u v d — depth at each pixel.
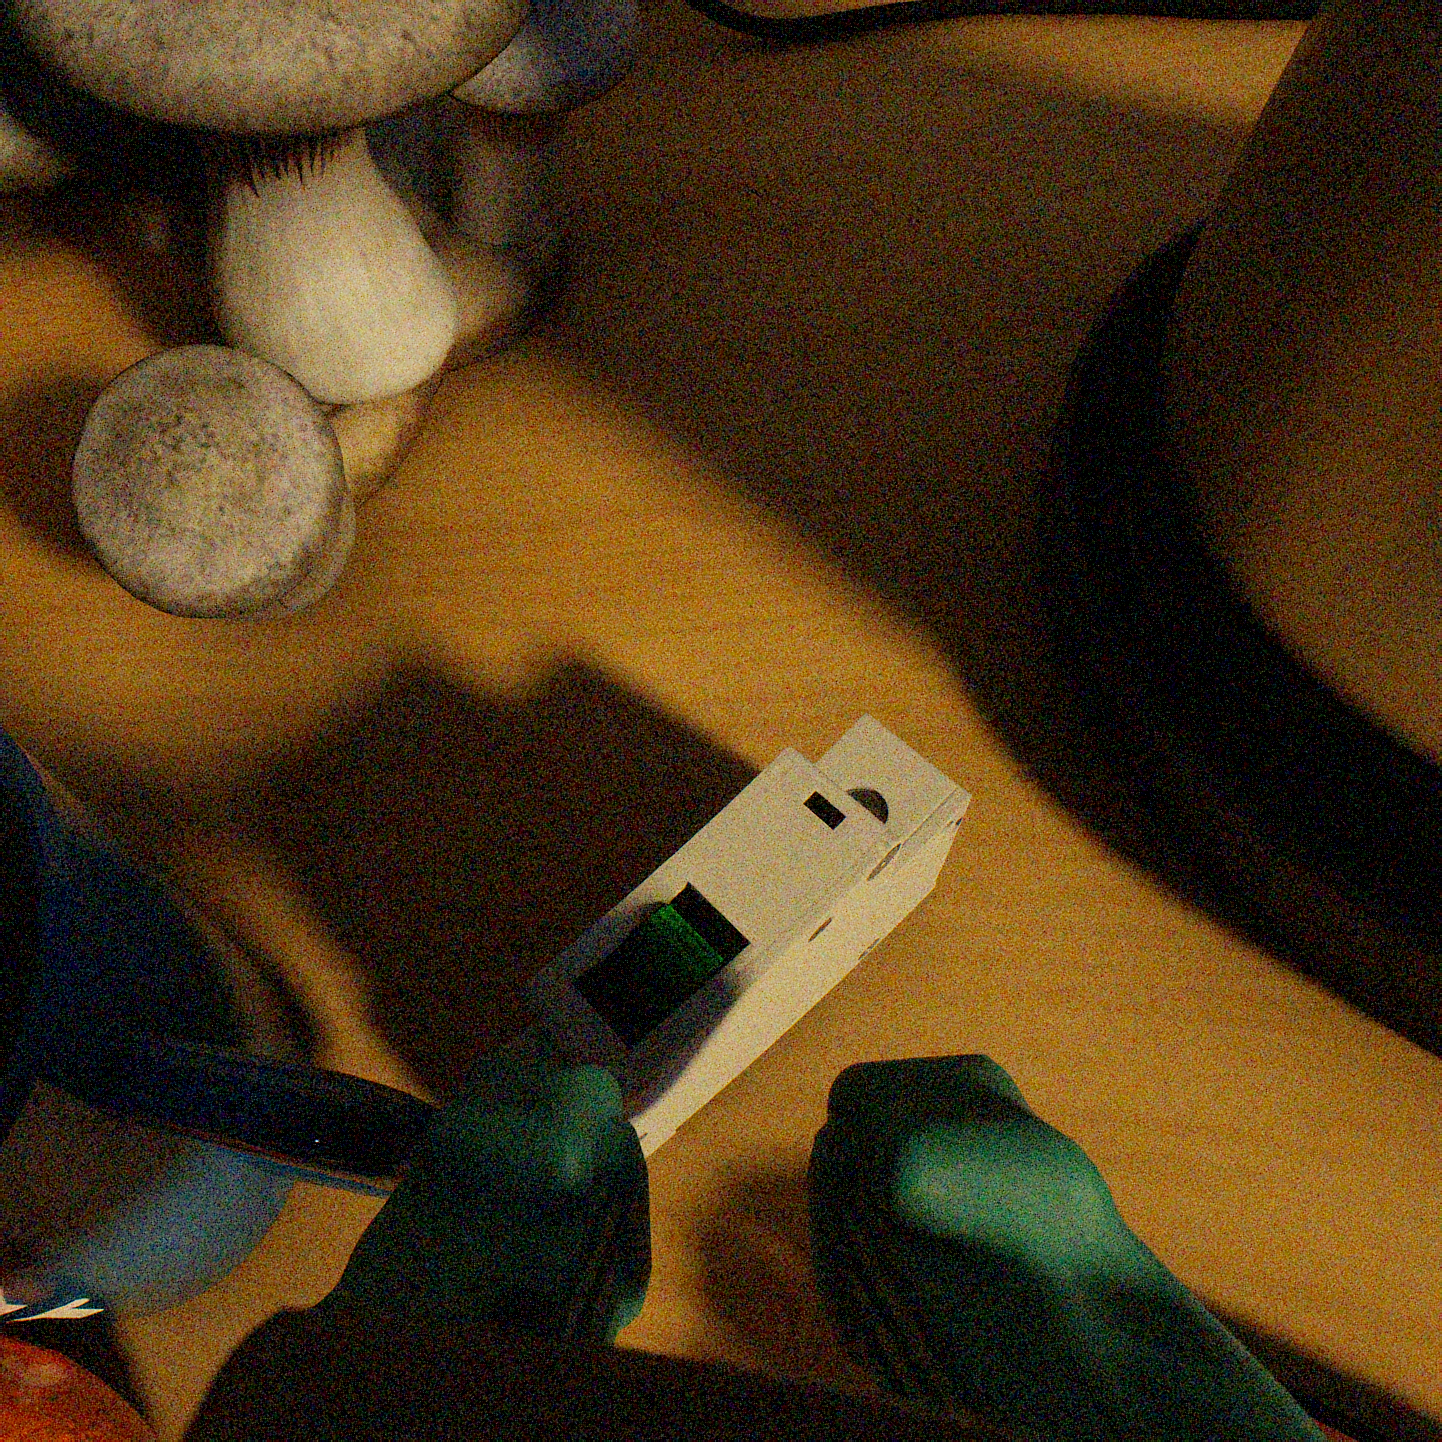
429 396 0.264
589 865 0.180
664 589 0.207
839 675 0.180
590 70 0.203
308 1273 0.155
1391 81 0.095
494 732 0.205
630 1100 0.110
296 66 0.172
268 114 0.174
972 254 0.220
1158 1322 0.059
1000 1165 0.066
